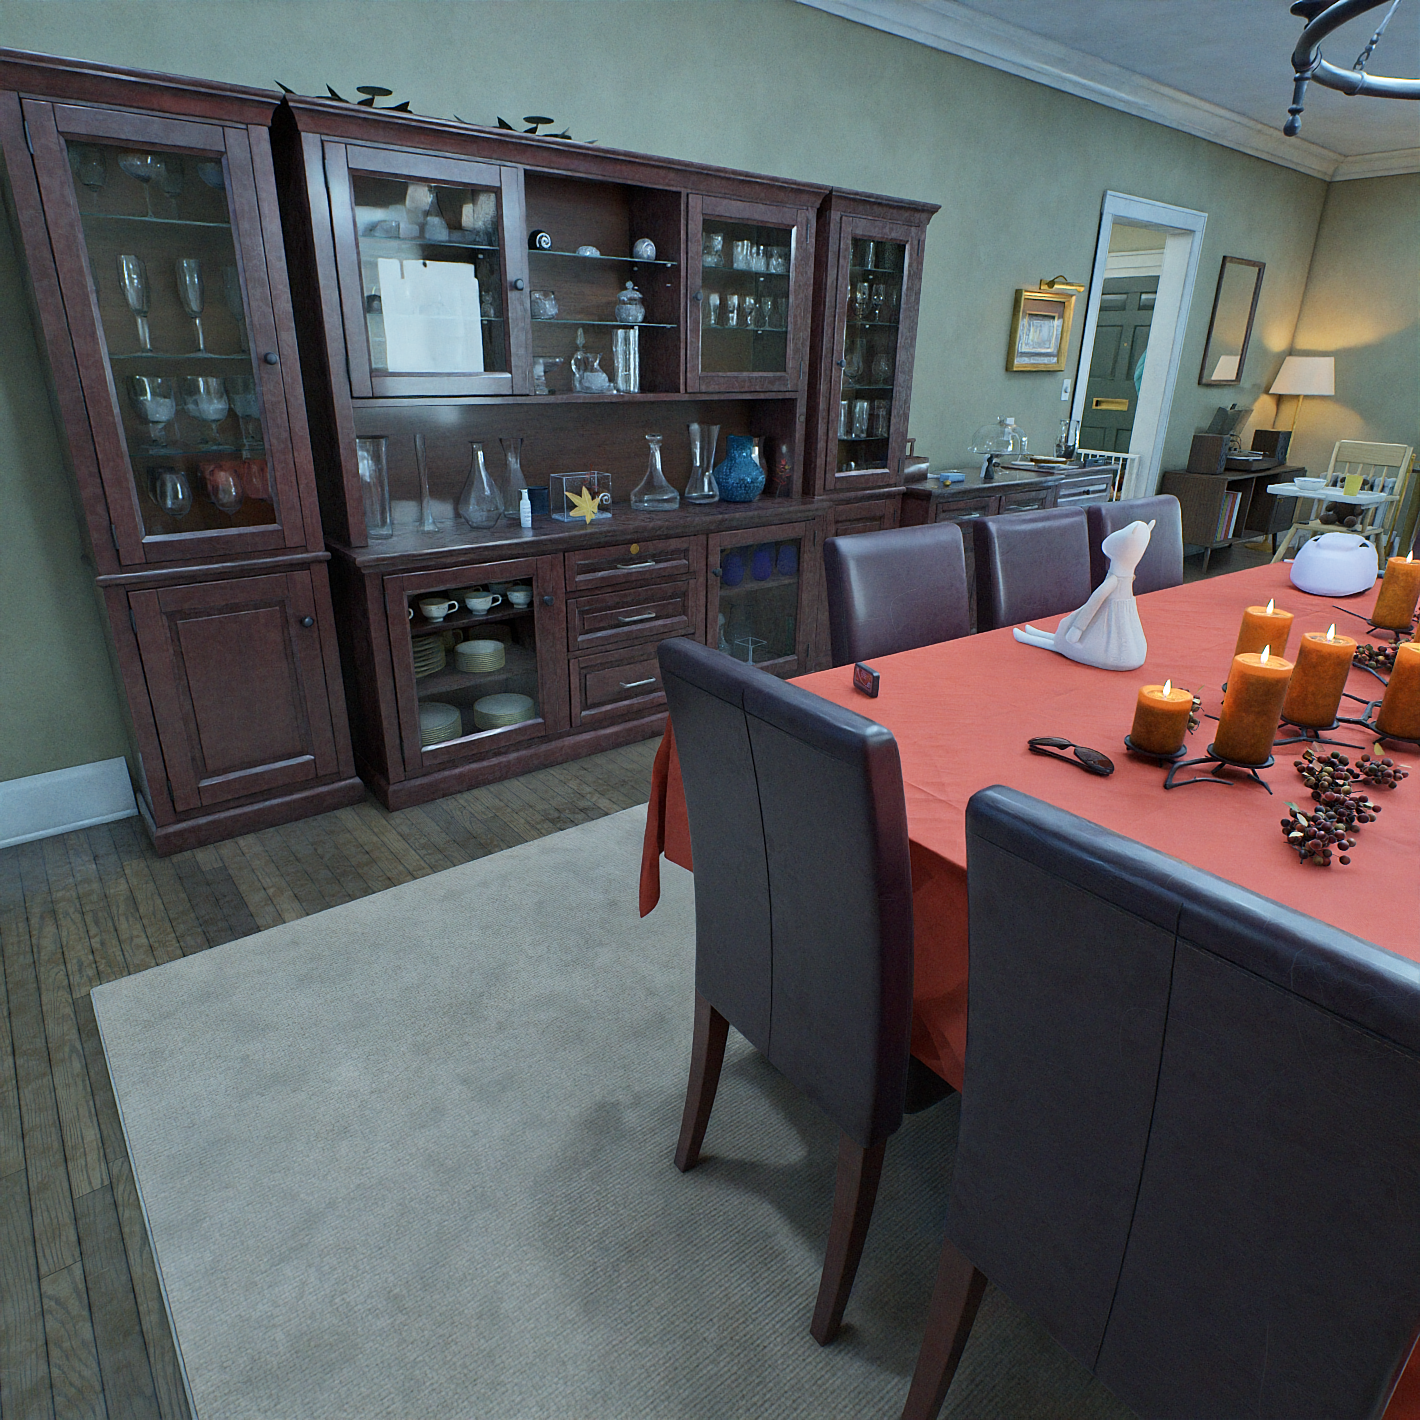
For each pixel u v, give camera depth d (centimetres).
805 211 328.6
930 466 468.5
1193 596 244.4
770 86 344.1
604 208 314.4
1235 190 574.1
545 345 316.0
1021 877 79.9
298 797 276.0
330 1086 176.9
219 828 263.7
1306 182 629.4
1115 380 802.2
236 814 265.7
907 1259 144.7
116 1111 170.7
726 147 340.3
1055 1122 89.1
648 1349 130.9
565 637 305.9
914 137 396.0
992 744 148.3
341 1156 161.5
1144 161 505.2
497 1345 131.1
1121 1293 88.2
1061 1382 127.3
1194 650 198.5
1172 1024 72.7
